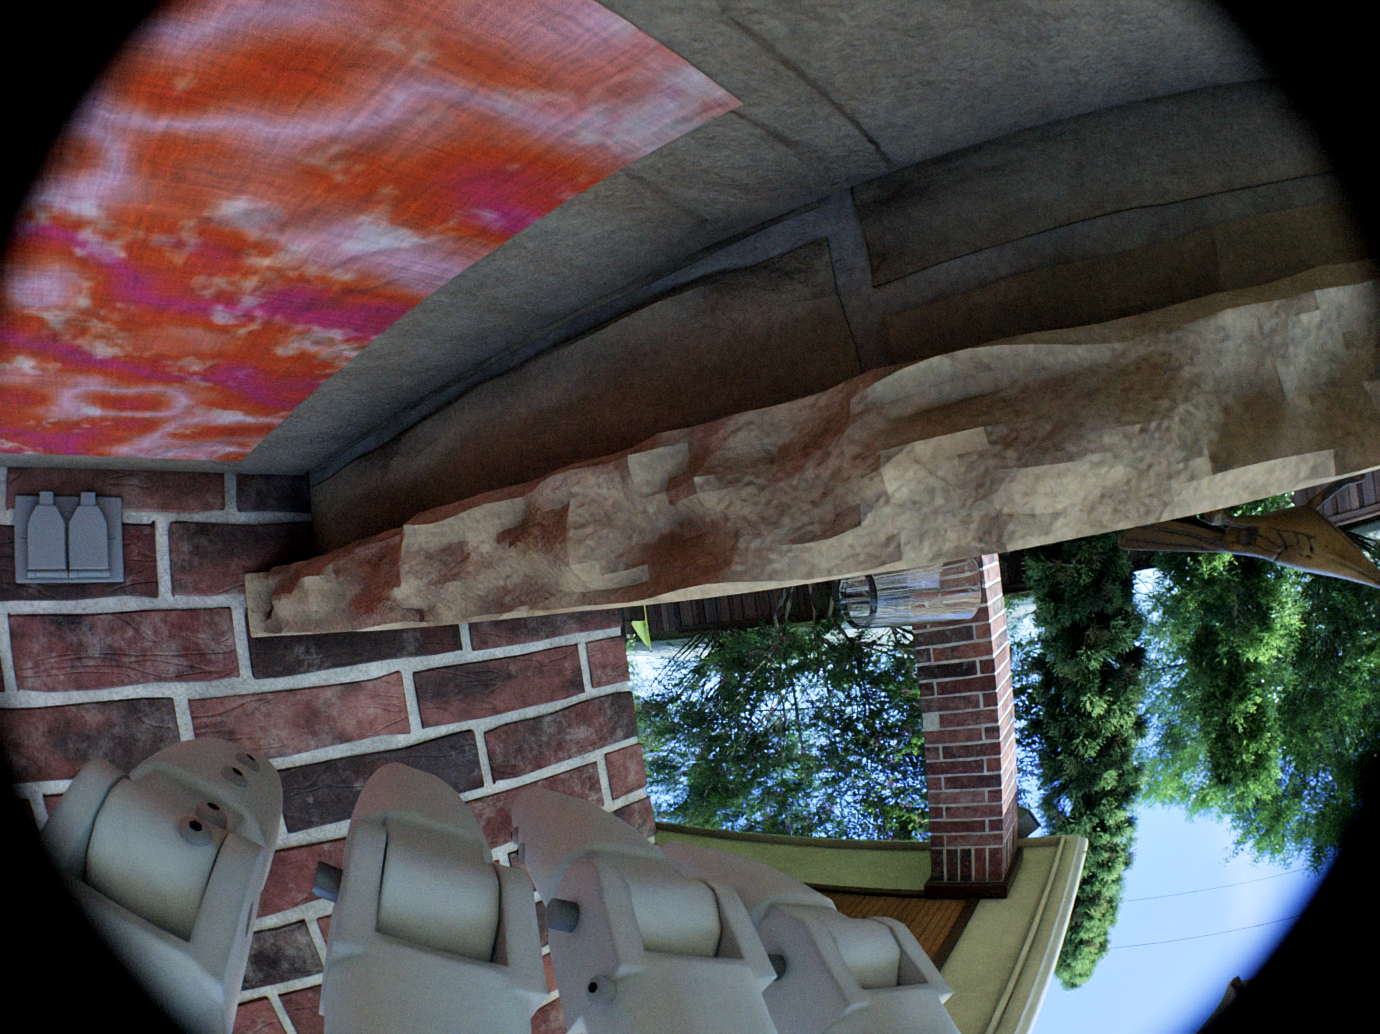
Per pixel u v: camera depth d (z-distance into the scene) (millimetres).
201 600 464
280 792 50
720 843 3920
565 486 253
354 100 146
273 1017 373
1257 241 151
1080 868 2482
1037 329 204
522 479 368
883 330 248
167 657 422
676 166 219
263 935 409
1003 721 2611
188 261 191
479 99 162
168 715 410
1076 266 197
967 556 175
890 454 176
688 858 77
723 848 3825
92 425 303
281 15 102
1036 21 137
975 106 187
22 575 310
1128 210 185
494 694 706
